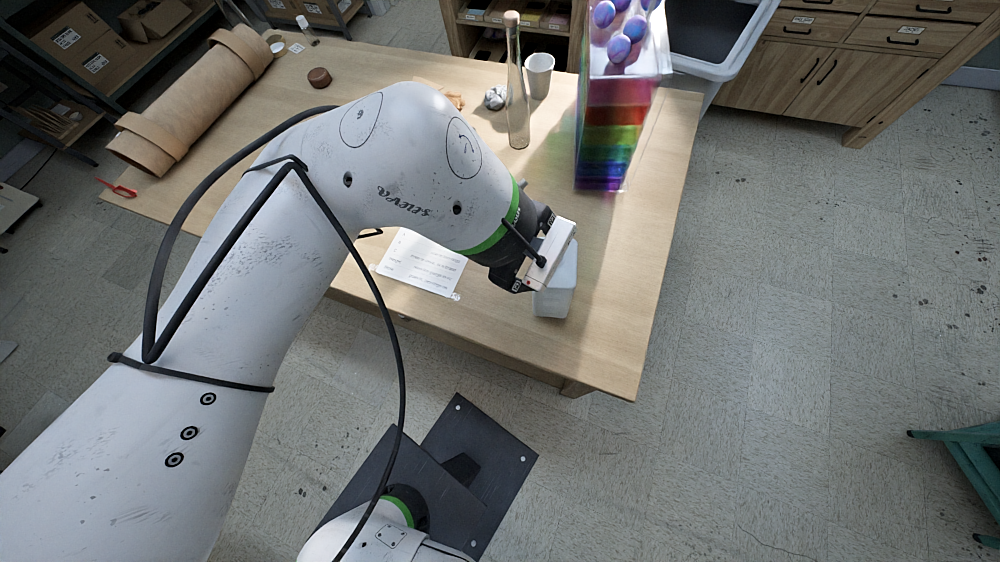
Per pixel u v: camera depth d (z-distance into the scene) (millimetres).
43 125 2237
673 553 1172
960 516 1129
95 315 1871
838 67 1491
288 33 1194
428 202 229
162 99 905
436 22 2696
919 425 1245
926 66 1380
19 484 166
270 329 244
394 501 631
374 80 1026
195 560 204
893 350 1358
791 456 1249
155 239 2058
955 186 1621
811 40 1446
